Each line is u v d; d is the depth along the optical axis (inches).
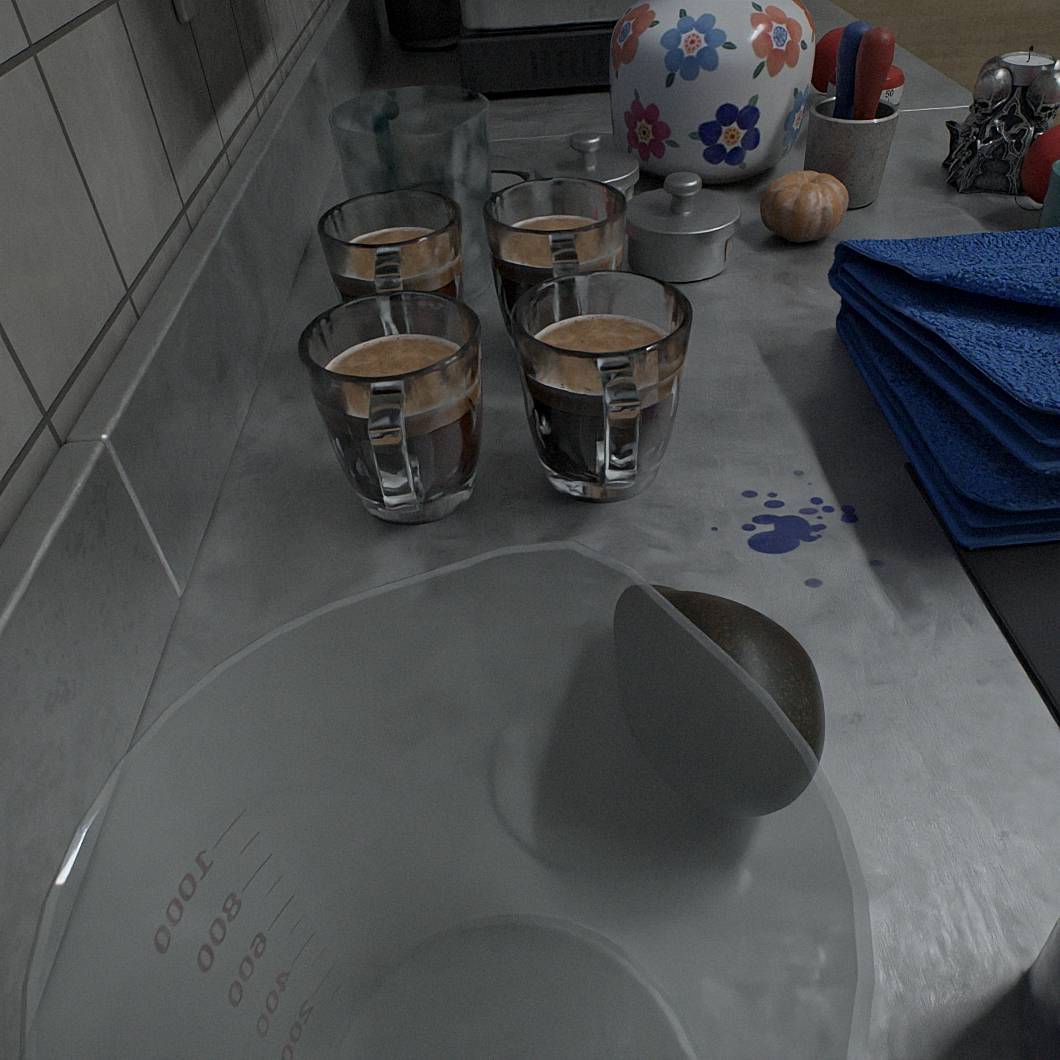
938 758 11.84
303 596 14.90
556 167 25.74
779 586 14.44
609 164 25.66
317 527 16.26
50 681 10.75
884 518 15.55
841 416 17.97
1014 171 25.61
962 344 14.57
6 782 9.72
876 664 13.11
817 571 14.65
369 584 15.03
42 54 12.94
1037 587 13.96
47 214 12.77
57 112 13.26
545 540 15.63
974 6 64.78
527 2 34.03
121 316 14.95
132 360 14.29
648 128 26.49
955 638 13.39
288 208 24.16
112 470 12.76
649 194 23.75
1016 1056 9.12
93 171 14.30
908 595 14.12
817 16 44.57
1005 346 14.53
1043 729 12.09
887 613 13.86
